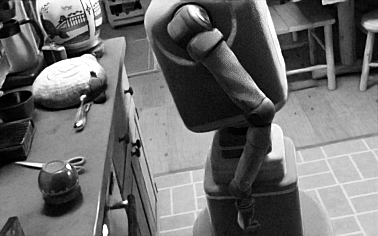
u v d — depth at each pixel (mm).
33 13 3317
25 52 1879
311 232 2069
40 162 1401
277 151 1939
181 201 2693
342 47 3470
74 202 1216
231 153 1946
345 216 2383
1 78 1384
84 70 1679
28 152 1460
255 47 1626
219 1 1579
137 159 2070
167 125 3404
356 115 3101
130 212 1409
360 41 3993
